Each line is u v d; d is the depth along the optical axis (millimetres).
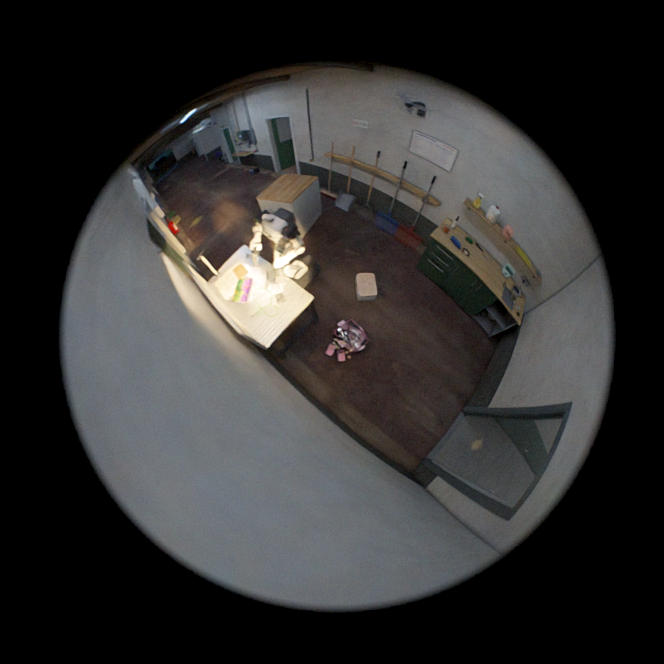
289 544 194
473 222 2051
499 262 2169
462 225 2263
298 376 2751
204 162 5067
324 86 762
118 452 74
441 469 1937
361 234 3299
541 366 1309
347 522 398
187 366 537
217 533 118
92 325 125
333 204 3508
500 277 2133
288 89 847
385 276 3093
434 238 2275
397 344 2842
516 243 1635
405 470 2337
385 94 722
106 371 144
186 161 6092
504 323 2404
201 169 4766
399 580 104
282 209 1783
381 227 3346
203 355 739
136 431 155
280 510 303
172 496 119
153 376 320
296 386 2298
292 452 674
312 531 280
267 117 1870
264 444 568
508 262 2006
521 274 1905
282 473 479
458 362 2764
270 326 2114
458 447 2438
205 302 1631
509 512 403
